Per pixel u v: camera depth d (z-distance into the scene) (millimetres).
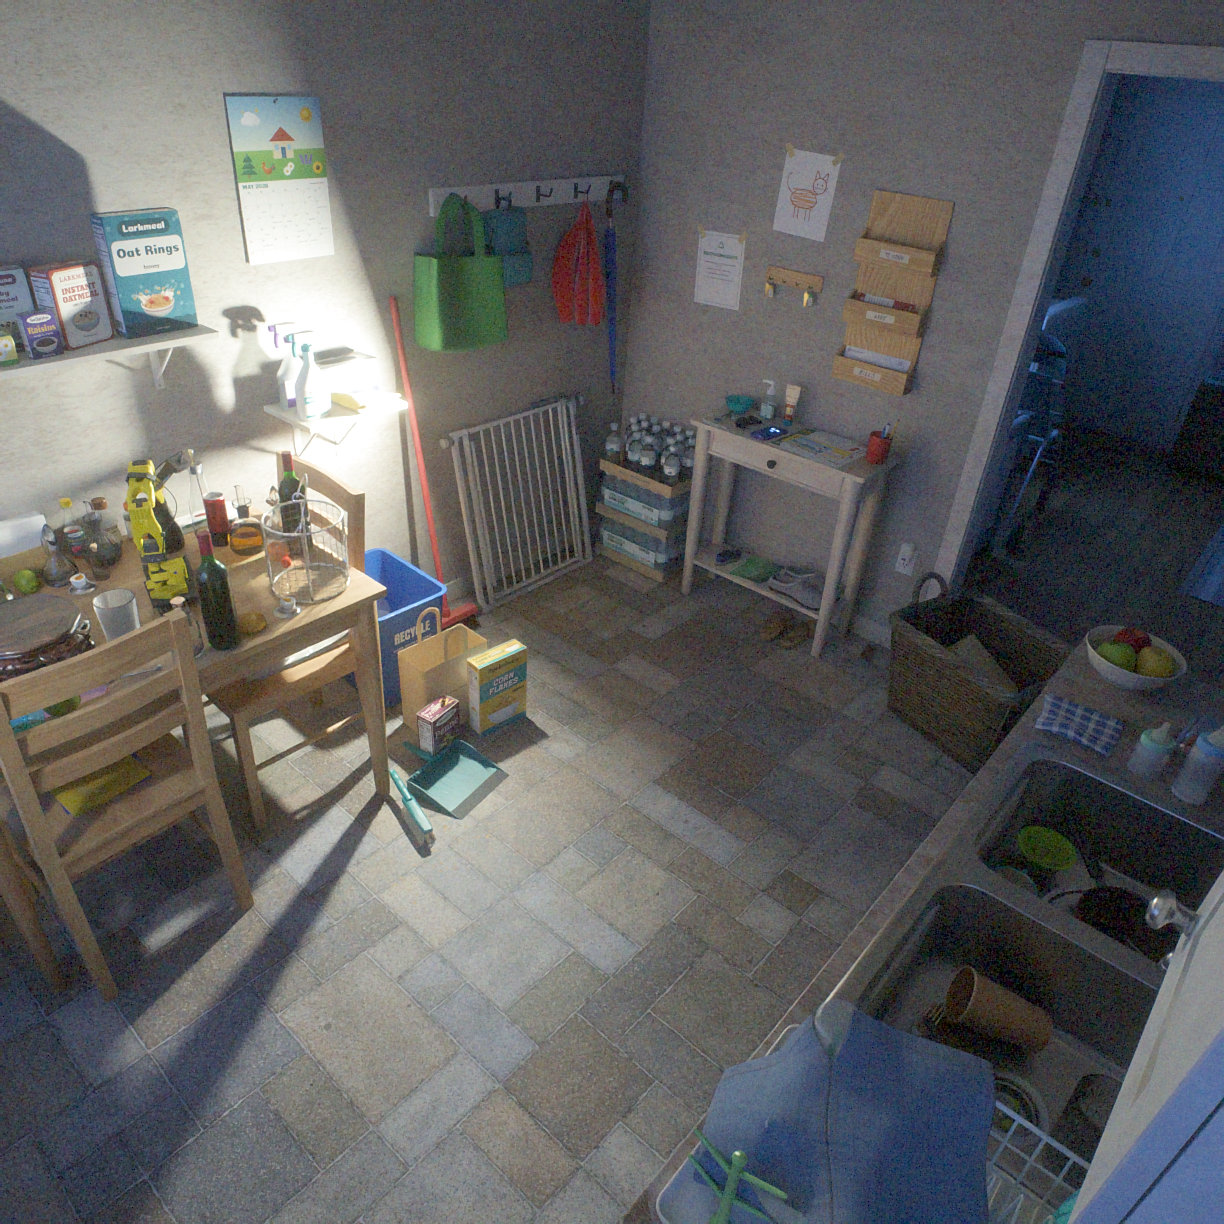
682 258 3553
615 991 2213
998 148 2651
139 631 1794
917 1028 1365
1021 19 2484
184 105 2209
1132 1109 528
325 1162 1834
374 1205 1770
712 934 2374
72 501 2399
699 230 3450
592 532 4268
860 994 1215
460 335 3028
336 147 2554
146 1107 1905
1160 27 2285
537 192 3159
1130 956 1289
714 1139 1012
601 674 3336
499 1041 2084
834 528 3560
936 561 3297
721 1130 1016
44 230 2092
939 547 3285
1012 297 2787
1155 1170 473
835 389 3324
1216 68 2230
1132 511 4896
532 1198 1799
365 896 2416
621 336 3863
